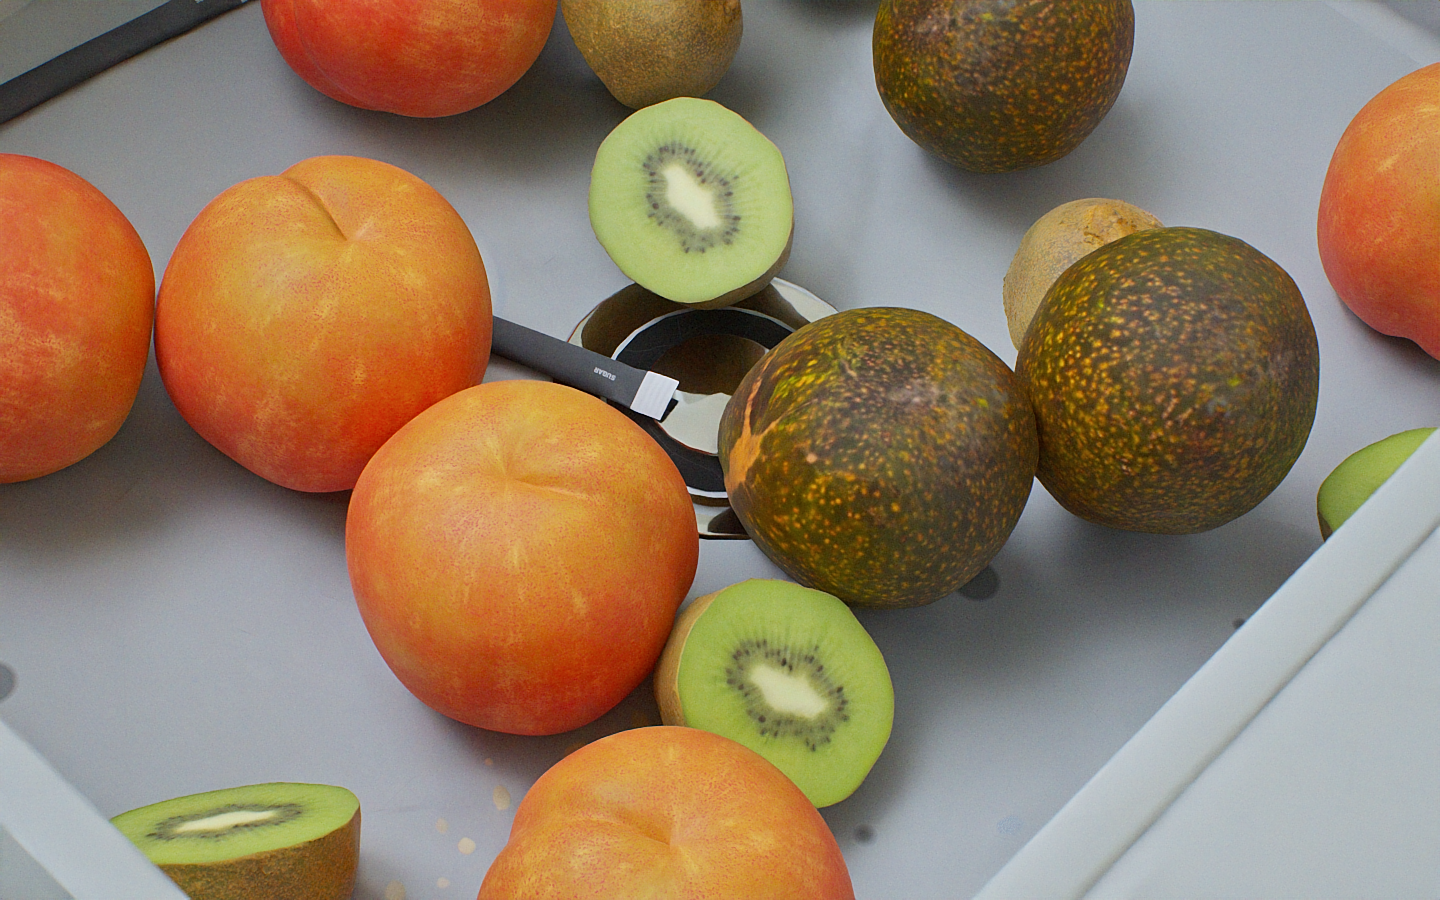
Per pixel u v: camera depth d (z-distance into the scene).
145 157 0.733
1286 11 0.798
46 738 0.624
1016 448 0.605
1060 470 0.626
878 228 0.736
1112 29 0.702
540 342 0.694
